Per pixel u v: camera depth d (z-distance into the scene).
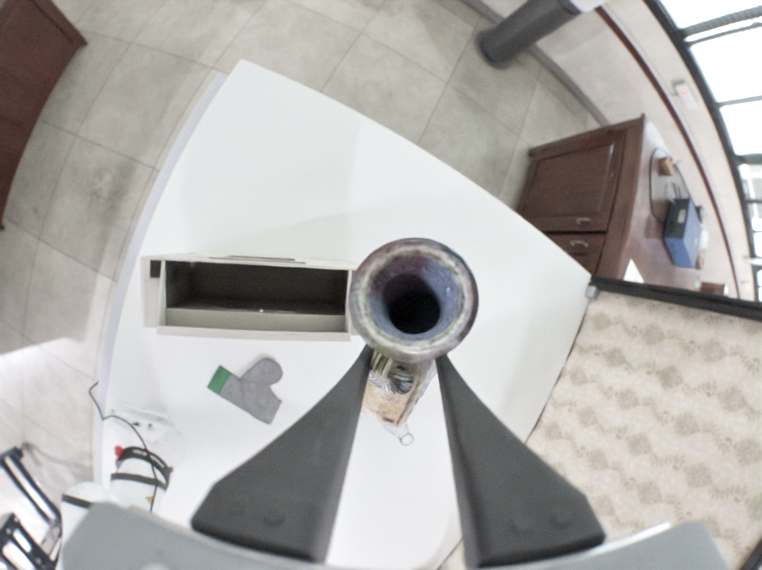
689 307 0.607
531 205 1.635
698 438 0.459
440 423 0.819
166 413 0.578
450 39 1.563
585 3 0.908
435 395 0.798
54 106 0.866
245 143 0.570
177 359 0.578
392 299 0.147
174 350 0.574
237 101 0.548
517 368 0.885
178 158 0.529
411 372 0.162
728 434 0.386
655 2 0.797
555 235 1.418
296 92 0.585
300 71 1.336
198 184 0.550
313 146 0.618
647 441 0.587
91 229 1.095
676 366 0.603
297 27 1.279
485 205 0.771
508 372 0.874
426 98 1.572
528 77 1.782
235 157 0.568
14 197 0.851
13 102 0.564
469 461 0.066
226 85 0.532
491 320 0.824
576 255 1.233
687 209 1.026
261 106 0.567
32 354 0.993
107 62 0.947
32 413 0.990
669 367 0.620
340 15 1.337
